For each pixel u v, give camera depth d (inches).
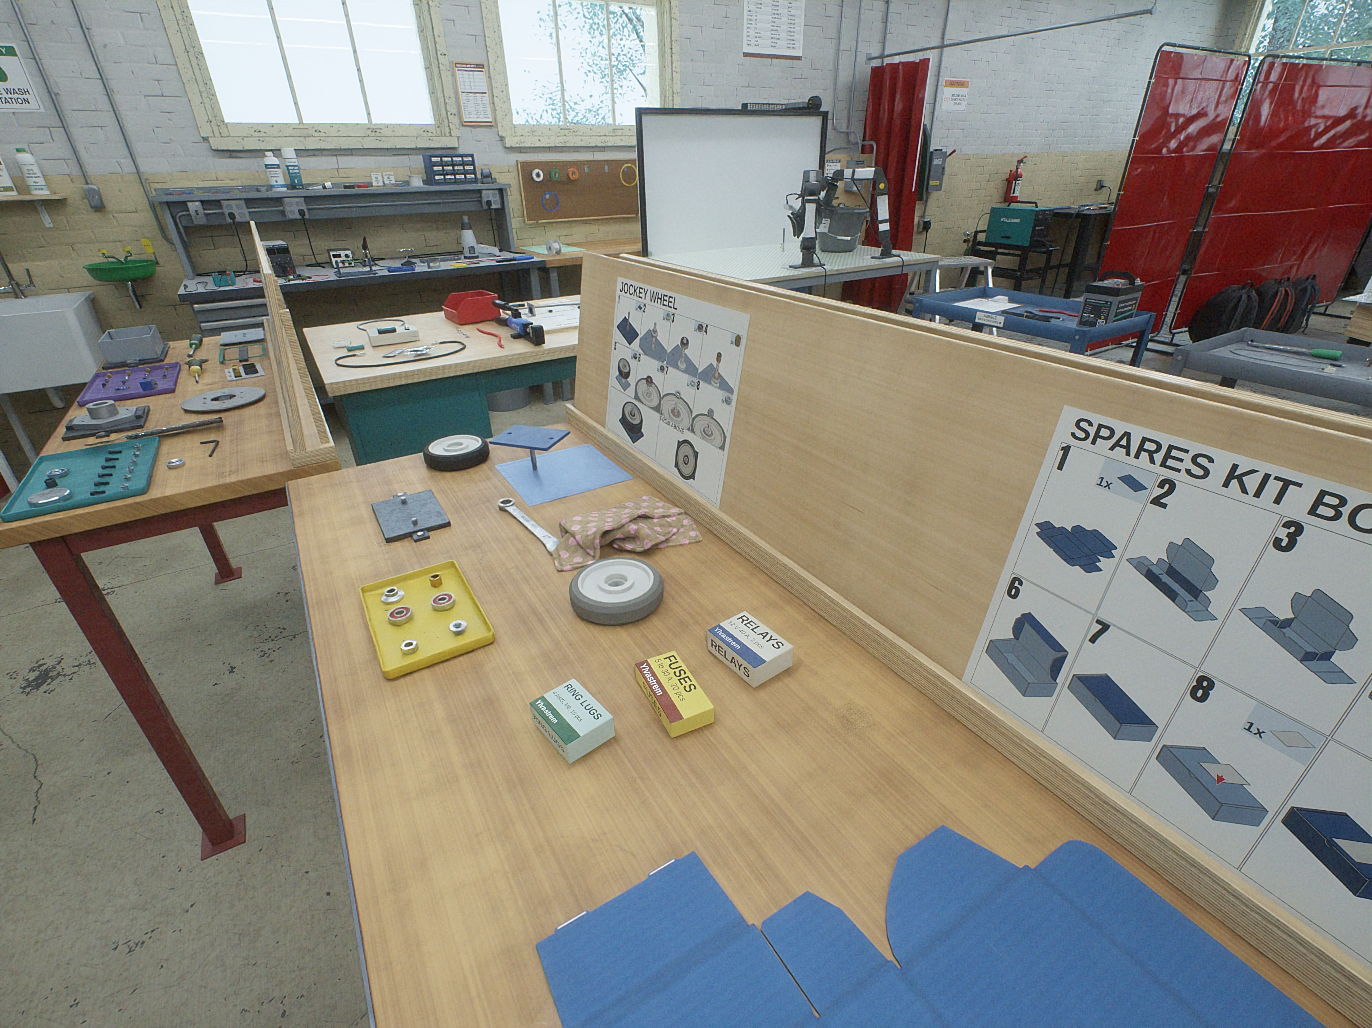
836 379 30.87
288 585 98.65
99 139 127.29
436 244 165.71
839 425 31.05
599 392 52.98
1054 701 23.63
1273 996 17.69
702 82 184.28
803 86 201.06
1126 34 267.04
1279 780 18.36
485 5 150.30
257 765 69.11
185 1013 48.95
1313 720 17.59
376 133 151.57
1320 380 73.48
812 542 33.58
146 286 139.79
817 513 33.02
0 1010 49.35
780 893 20.52
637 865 21.42
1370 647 16.49
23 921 55.18
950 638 27.13
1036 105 256.69
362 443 74.99
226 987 50.46
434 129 157.19
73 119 124.43
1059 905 19.93
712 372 39.29
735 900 20.36
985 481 24.97
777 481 35.38
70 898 56.85
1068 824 22.44
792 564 34.17
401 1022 17.63
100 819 63.71
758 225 173.95
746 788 23.96
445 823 22.91
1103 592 21.78
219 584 99.23
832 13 196.28
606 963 18.72
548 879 21.06
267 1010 49.03
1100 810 22.02
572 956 18.90
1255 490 18.08
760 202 171.42
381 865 21.58
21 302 127.17
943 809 23.04
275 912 55.46
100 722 74.89
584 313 53.67
